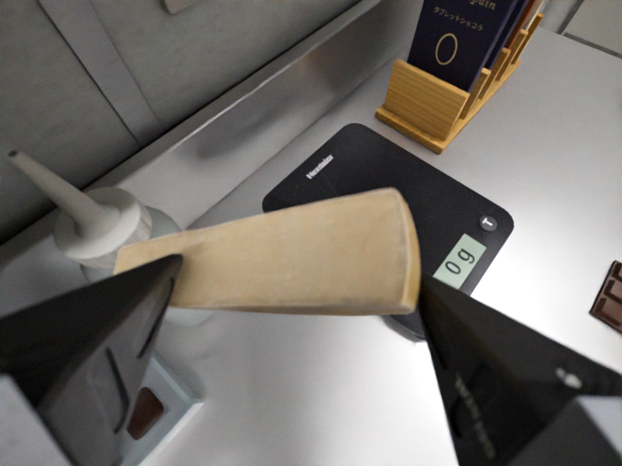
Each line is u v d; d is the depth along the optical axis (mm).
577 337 282
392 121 393
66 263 244
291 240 89
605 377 62
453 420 79
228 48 275
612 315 283
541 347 70
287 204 326
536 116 410
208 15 244
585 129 399
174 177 276
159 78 244
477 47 297
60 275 246
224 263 103
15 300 229
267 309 100
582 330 285
